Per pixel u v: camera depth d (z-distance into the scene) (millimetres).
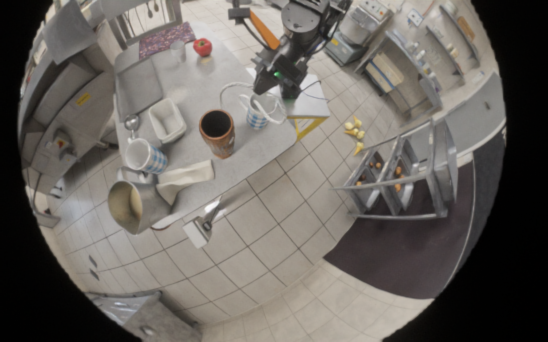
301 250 888
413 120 1445
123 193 215
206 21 1862
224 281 682
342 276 558
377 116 1706
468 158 280
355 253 685
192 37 571
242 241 861
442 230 223
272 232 926
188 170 332
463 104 532
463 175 278
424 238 315
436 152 402
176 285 565
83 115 458
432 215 324
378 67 1704
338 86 1745
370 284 346
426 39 998
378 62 1661
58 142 289
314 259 860
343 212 1075
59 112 262
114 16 333
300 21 162
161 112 386
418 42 1073
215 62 541
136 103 400
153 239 705
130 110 385
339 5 196
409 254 322
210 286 636
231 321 437
